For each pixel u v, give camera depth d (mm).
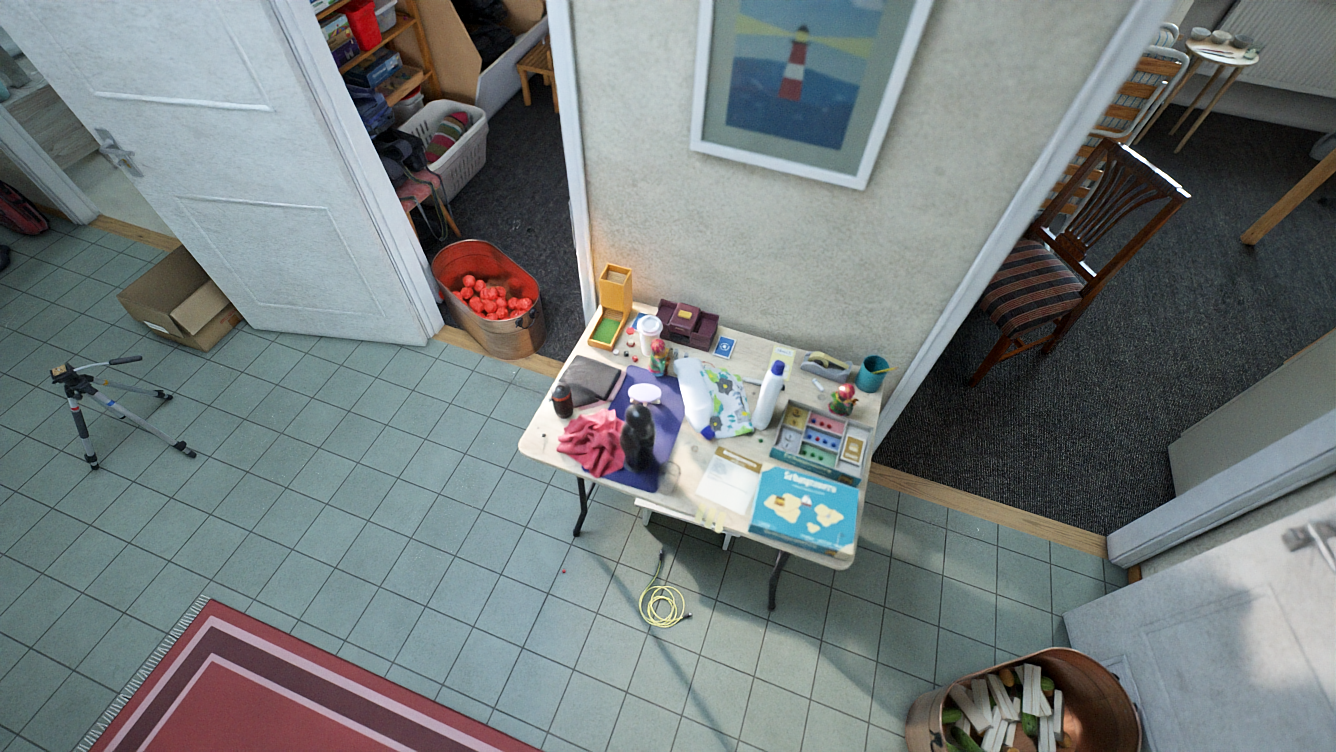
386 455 2524
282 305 2724
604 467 1677
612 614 2163
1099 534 2396
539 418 1798
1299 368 2106
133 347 2831
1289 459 1689
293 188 2149
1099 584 2275
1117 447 2643
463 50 3468
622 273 1951
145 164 2134
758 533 1588
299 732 1916
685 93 1455
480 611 2157
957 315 1666
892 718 1988
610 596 2201
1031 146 1269
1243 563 1528
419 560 2262
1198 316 3138
